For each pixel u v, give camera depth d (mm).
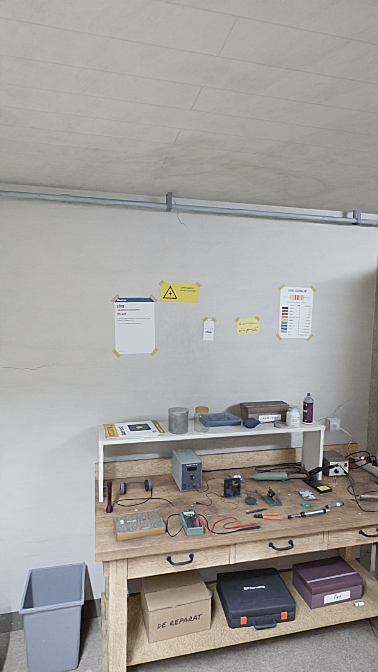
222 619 1888
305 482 2049
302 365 2297
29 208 1877
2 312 1889
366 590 2098
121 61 890
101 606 1970
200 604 1802
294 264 2229
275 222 2180
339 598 1999
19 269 1890
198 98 1045
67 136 1302
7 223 1860
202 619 1812
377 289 2368
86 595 2108
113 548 1478
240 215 2129
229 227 2120
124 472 2068
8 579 2004
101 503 1806
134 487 1967
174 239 2055
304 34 790
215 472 2159
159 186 1845
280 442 2306
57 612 1765
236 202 2111
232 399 2210
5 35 809
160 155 1455
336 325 2327
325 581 2000
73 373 1992
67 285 1948
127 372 2057
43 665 1784
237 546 1653
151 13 740
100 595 2126
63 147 1396
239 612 1830
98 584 2118
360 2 704
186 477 1924
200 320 2126
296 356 2282
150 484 1921
